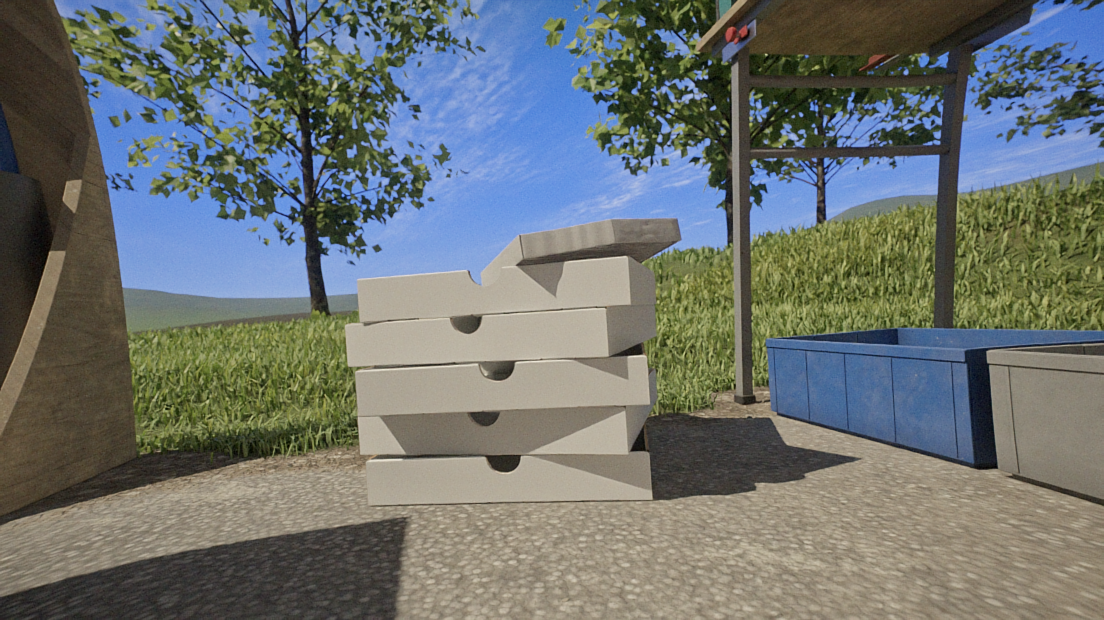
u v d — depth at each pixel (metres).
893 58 1.434
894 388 0.810
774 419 1.058
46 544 0.699
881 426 0.837
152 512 0.756
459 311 0.691
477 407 0.662
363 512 0.686
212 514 0.723
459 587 0.480
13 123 1.053
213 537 0.642
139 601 0.516
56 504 0.856
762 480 0.710
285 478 0.866
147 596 0.522
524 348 0.661
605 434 0.648
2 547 0.718
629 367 0.636
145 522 0.720
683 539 0.547
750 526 0.569
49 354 0.908
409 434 0.714
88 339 0.989
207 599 0.499
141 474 0.969
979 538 0.527
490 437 0.686
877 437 0.846
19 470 0.859
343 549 0.578
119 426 1.054
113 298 1.063
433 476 0.692
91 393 0.987
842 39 1.253
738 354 1.225
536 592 0.463
